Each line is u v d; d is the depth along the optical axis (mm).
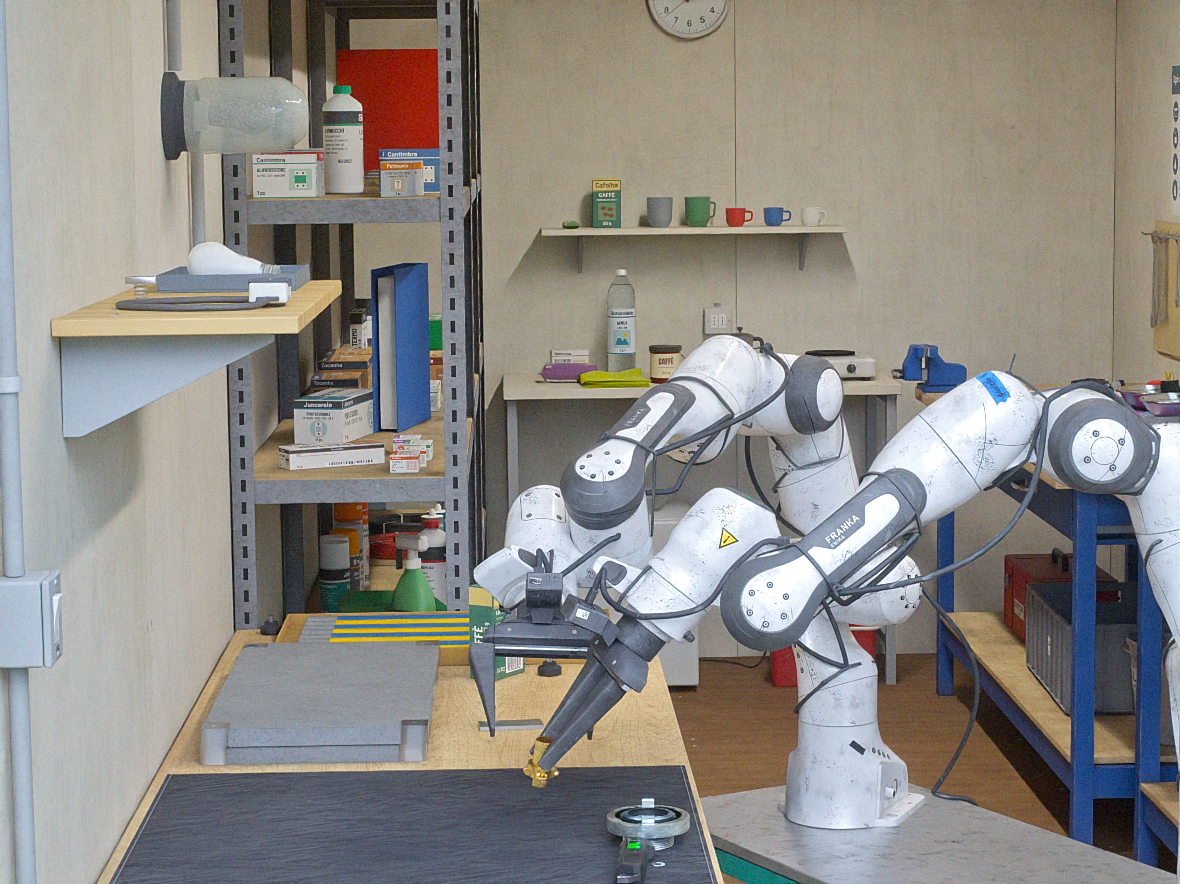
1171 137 7467
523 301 8174
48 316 2772
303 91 6261
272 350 5363
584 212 8149
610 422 8226
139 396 2846
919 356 7478
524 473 8235
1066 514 5869
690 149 8138
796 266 8190
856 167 8161
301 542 5534
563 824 3189
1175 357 7476
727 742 7147
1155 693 5624
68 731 2857
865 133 8150
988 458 2907
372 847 3093
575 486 3135
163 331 2785
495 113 8105
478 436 6536
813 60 8119
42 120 2750
